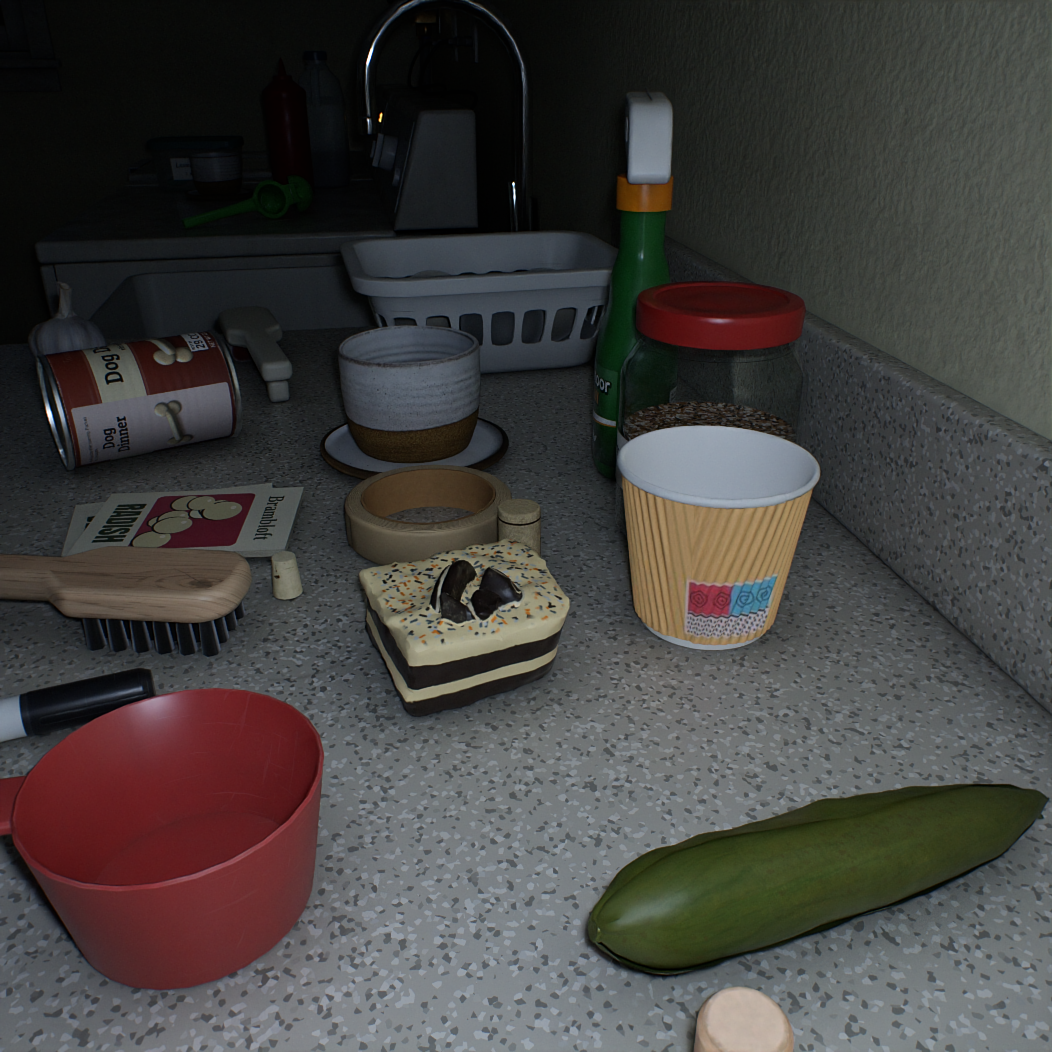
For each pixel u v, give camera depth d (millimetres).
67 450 602
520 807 350
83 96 2572
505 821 343
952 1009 275
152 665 432
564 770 368
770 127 647
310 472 630
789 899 273
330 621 465
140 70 2570
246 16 2560
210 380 636
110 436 613
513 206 1288
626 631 456
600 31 1023
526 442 677
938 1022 272
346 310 1493
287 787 331
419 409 600
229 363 642
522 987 282
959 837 299
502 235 924
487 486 554
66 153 2624
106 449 619
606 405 593
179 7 2523
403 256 907
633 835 337
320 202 1775
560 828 340
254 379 811
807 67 590
